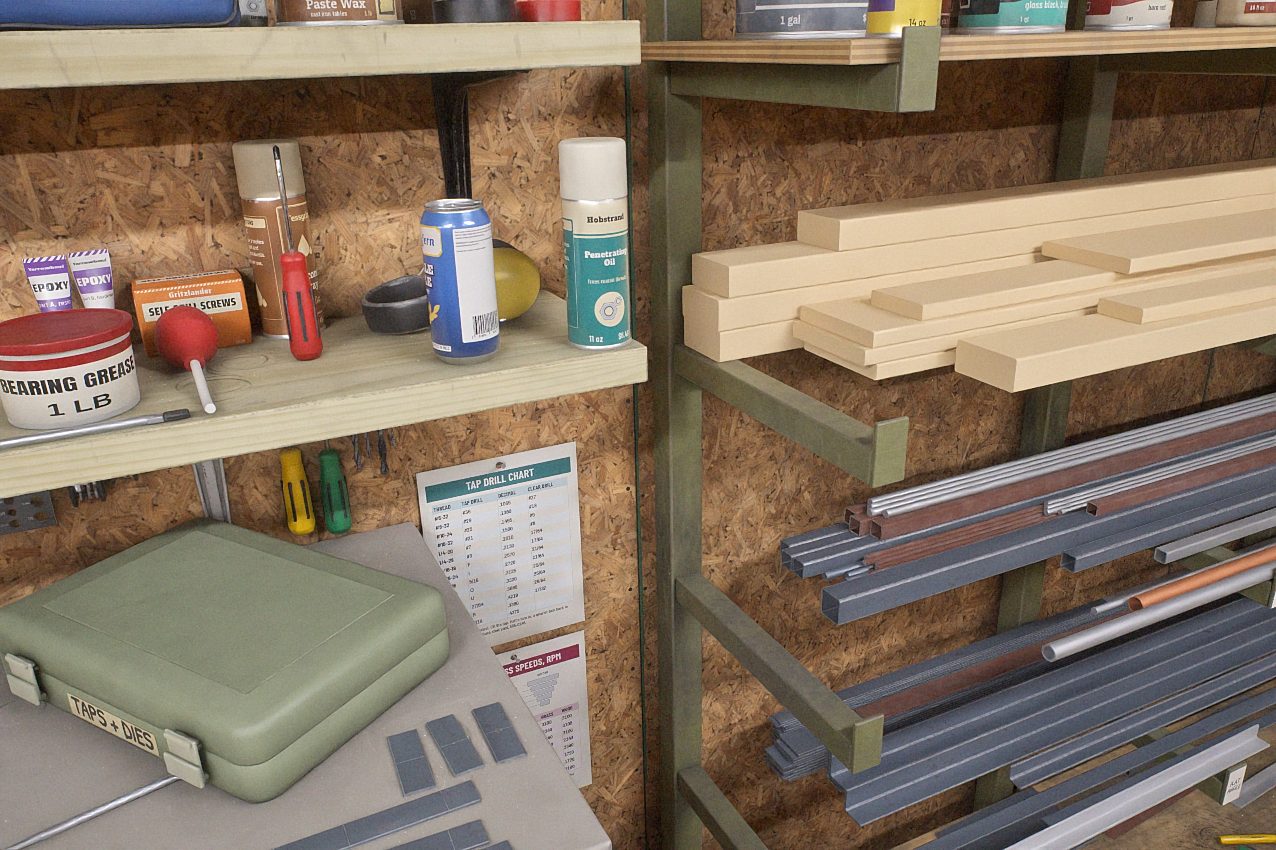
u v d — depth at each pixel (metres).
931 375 1.580
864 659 1.731
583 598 1.414
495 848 0.729
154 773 0.818
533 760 0.822
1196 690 1.637
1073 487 1.572
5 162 0.950
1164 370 1.839
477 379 0.929
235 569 0.972
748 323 1.185
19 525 1.046
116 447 0.809
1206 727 1.576
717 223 1.317
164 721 0.796
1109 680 1.663
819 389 1.488
